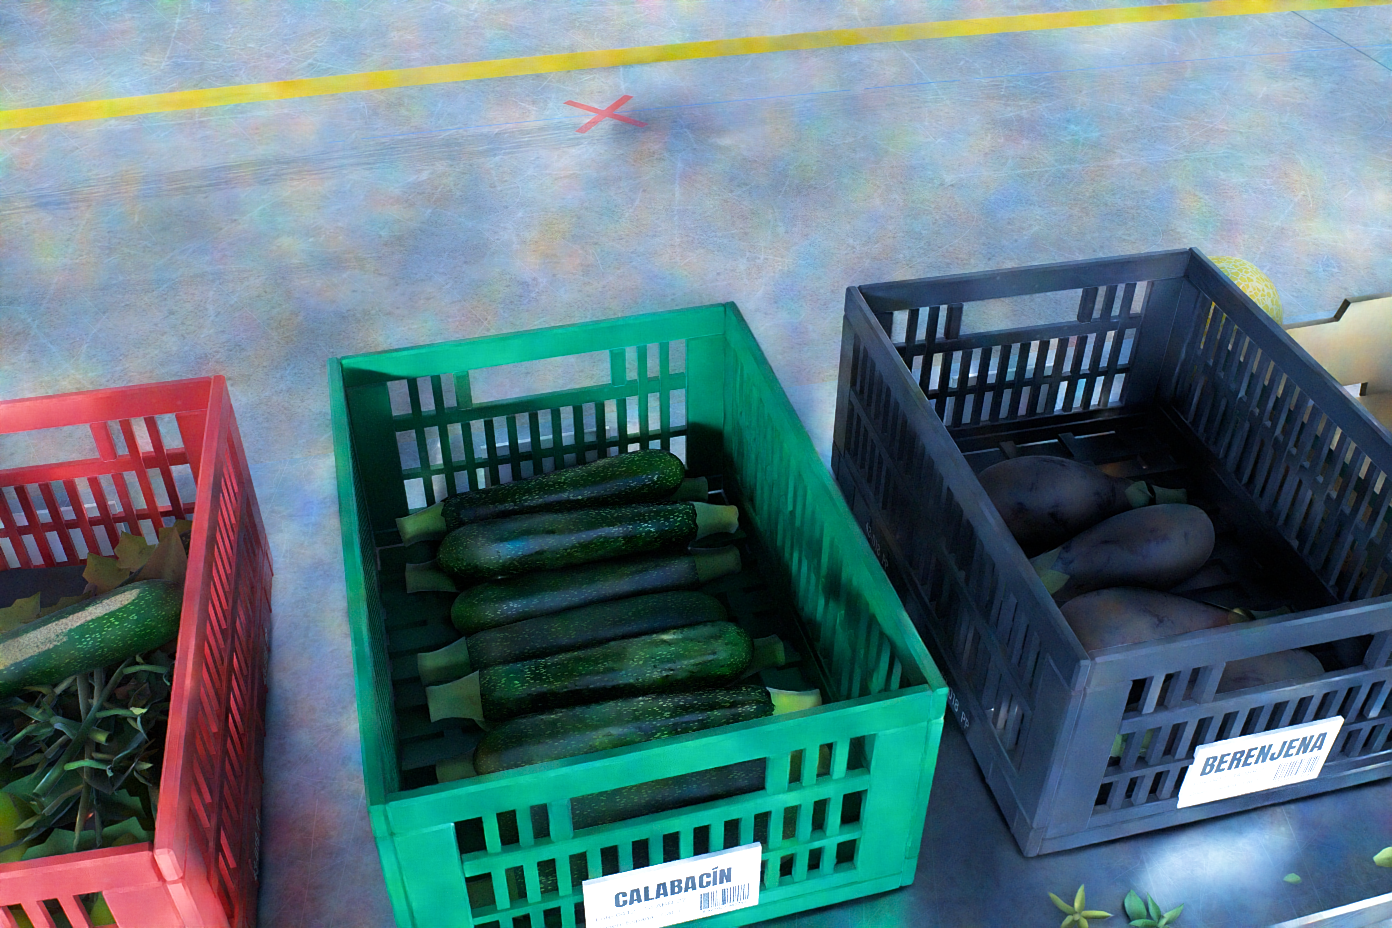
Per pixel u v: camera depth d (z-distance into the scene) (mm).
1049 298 1719
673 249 1815
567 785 650
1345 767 835
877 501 1012
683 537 950
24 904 610
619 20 2514
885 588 744
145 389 895
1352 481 900
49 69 2336
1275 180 1999
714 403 1030
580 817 779
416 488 1094
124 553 941
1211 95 2254
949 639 898
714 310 978
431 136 2101
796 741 677
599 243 1827
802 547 887
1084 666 702
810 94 2237
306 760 871
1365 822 833
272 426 1494
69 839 745
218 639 801
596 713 788
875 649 784
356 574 751
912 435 918
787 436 876
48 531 950
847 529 785
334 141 2087
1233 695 758
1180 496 1044
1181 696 745
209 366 1589
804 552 888
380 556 1021
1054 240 1842
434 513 950
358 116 2163
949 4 2597
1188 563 940
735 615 964
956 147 2077
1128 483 1026
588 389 995
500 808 648
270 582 991
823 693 890
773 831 726
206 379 903
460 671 885
